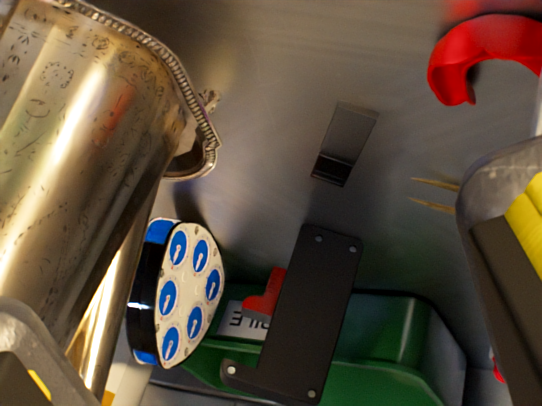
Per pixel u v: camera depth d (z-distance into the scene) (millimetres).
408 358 528
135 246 387
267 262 587
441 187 415
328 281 493
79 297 339
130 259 385
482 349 610
